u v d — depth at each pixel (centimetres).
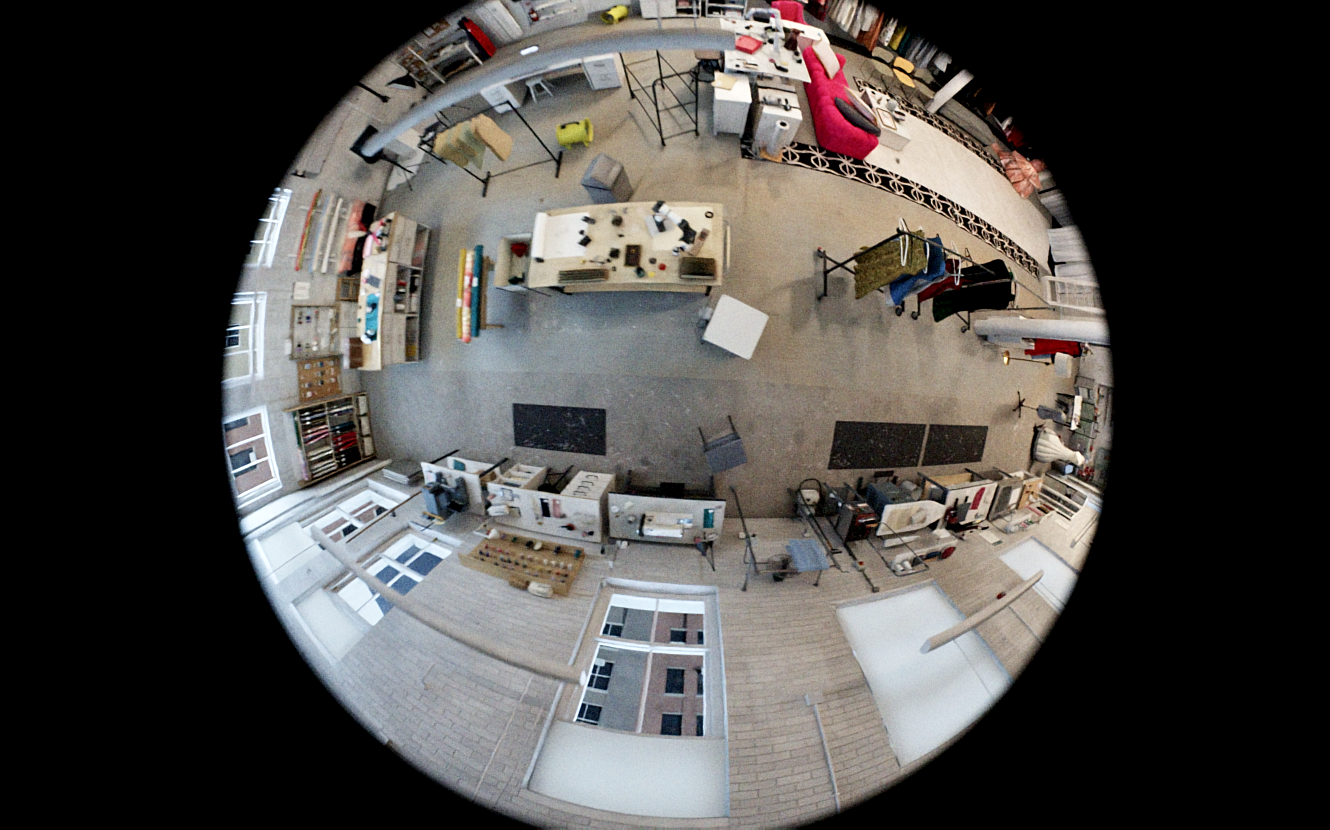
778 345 342.6
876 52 165.8
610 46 43.0
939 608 166.0
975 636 109.2
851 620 191.5
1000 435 328.5
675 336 349.9
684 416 364.8
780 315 336.5
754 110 264.0
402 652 109.1
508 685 123.1
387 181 326.7
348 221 265.7
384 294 276.4
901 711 81.7
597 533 312.1
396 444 413.5
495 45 242.1
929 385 331.9
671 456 374.3
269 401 169.6
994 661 68.4
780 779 61.1
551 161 317.9
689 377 356.7
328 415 307.7
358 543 199.7
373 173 280.9
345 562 94.8
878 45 177.4
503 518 320.5
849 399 346.0
